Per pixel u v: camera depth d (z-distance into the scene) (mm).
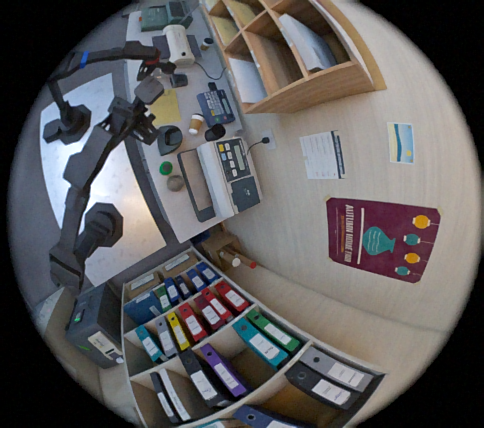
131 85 490
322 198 735
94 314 633
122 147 551
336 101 463
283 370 396
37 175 547
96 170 198
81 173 163
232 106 850
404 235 441
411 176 356
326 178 671
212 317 761
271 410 342
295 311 966
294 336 597
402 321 481
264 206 1129
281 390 452
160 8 292
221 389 380
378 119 373
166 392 336
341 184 623
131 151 1225
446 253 261
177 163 717
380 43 168
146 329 699
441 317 223
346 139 515
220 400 293
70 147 378
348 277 771
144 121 260
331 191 679
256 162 994
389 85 265
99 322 593
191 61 585
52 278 148
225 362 553
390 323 540
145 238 666
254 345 546
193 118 680
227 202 721
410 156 331
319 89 347
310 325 819
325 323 788
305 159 714
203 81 713
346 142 521
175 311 860
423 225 355
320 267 931
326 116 531
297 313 945
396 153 373
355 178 558
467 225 151
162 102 612
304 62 261
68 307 663
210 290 1006
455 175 181
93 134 156
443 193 251
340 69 210
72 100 303
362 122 429
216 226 1880
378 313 636
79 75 553
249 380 552
